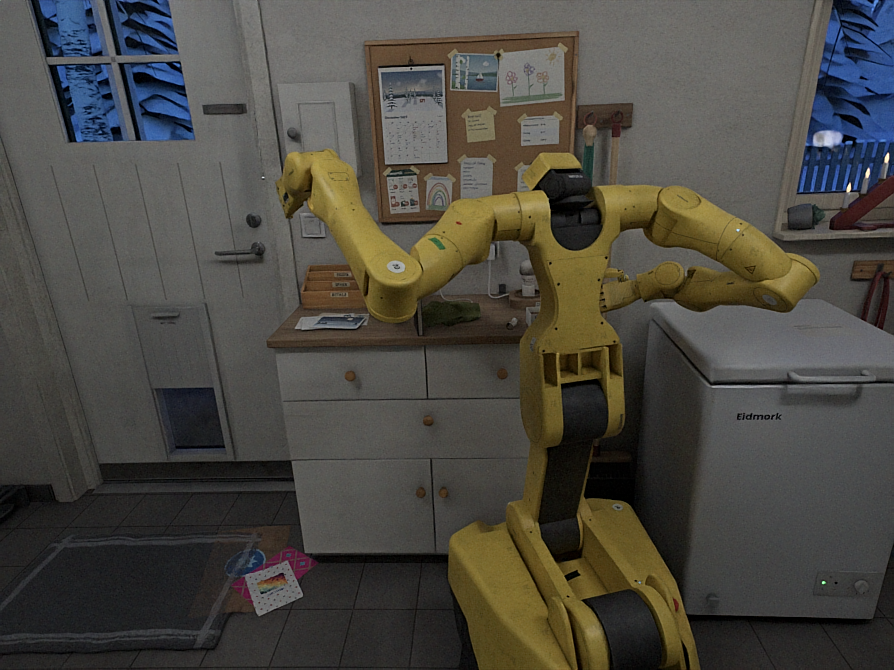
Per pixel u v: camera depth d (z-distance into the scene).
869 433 1.470
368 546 1.926
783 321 1.694
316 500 1.869
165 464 2.460
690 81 1.760
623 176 1.864
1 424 2.290
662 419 1.808
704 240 1.172
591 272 1.212
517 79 1.765
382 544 1.920
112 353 2.287
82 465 2.434
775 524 1.578
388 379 1.706
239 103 1.940
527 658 1.232
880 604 1.772
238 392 2.326
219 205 2.063
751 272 1.142
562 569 1.476
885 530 1.568
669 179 1.861
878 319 1.957
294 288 2.030
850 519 1.561
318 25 1.748
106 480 2.513
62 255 2.154
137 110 3.279
